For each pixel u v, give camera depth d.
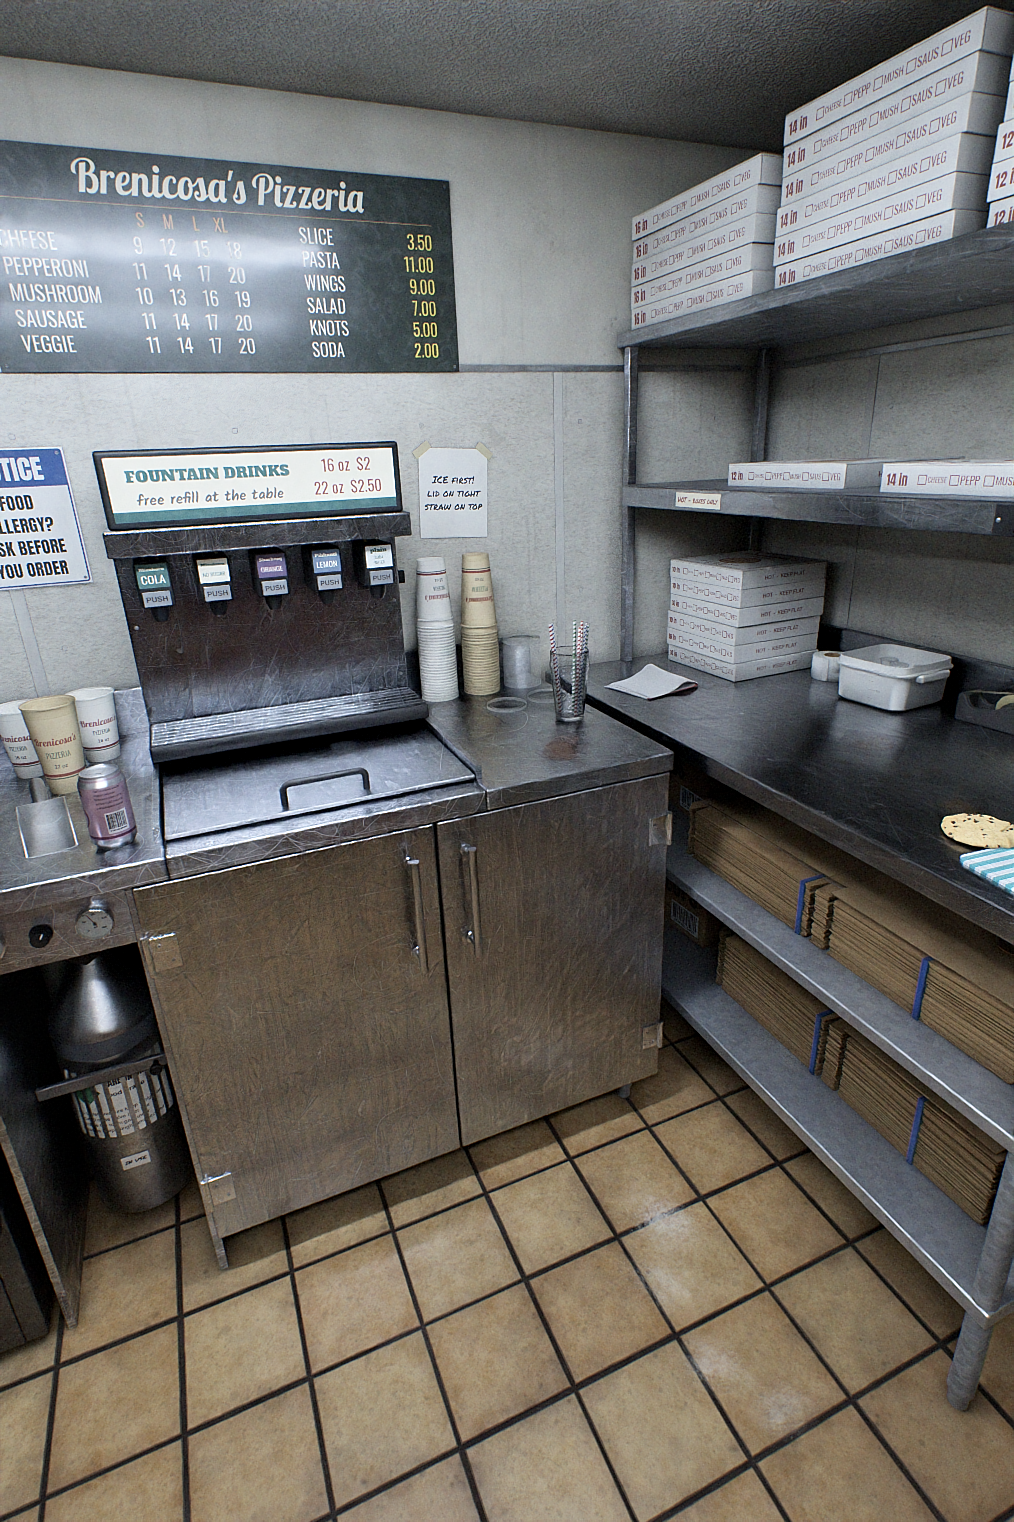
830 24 1.311
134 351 1.501
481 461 1.837
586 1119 1.794
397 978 1.407
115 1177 1.564
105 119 1.381
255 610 1.586
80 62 1.334
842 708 1.684
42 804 1.268
